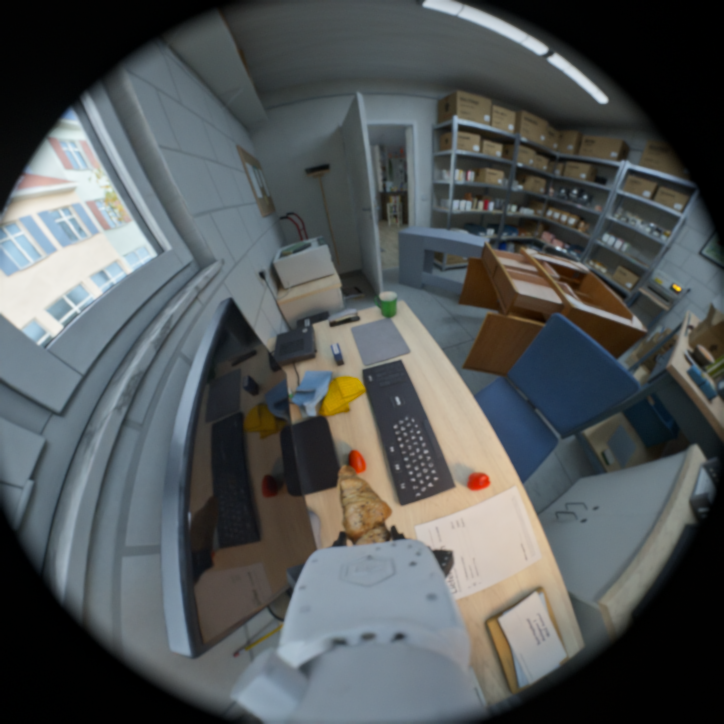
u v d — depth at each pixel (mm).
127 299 222
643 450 445
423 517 344
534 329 794
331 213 1931
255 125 903
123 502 114
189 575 66
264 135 1057
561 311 702
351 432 515
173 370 290
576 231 1430
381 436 480
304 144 1239
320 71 607
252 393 316
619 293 1217
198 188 395
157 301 318
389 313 783
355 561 92
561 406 531
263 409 337
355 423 531
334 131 1187
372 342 722
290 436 415
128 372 180
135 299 242
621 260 1098
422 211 2097
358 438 500
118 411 143
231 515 146
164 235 318
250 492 196
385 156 3765
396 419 503
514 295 716
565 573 195
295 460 383
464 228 2292
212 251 492
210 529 112
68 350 107
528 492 749
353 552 105
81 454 93
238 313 352
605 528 220
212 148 448
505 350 994
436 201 1996
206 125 366
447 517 331
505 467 370
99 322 162
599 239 1258
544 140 947
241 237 745
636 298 1030
